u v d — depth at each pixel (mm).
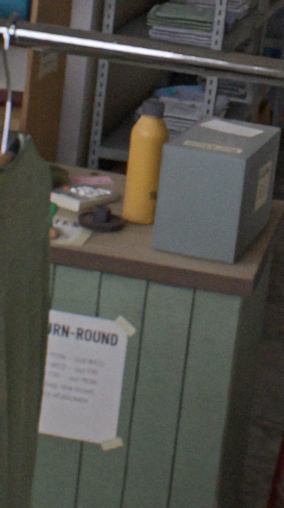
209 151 2632
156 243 2672
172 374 2654
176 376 2654
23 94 4686
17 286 1296
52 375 2689
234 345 2628
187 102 5268
